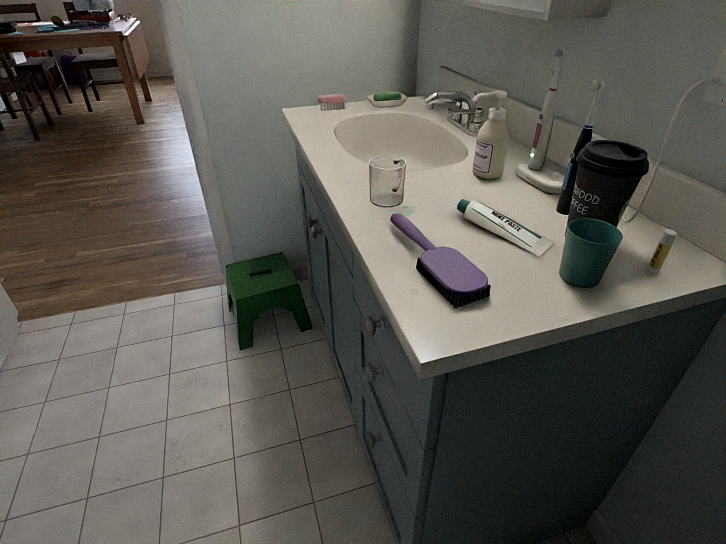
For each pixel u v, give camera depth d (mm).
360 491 1205
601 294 602
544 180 855
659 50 719
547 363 612
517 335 538
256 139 1591
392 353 720
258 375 1540
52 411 1417
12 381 1517
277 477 1238
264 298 1585
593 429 794
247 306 1571
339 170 951
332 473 1247
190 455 1293
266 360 1598
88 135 3625
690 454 802
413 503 769
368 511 1161
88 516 1149
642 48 748
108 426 1372
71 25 3726
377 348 821
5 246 2232
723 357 710
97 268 2071
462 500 791
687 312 656
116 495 1195
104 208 2566
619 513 1013
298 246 1907
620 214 651
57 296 1900
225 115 1511
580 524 1117
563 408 707
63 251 2192
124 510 1162
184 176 2933
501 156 879
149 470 1254
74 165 3101
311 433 1353
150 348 1647
